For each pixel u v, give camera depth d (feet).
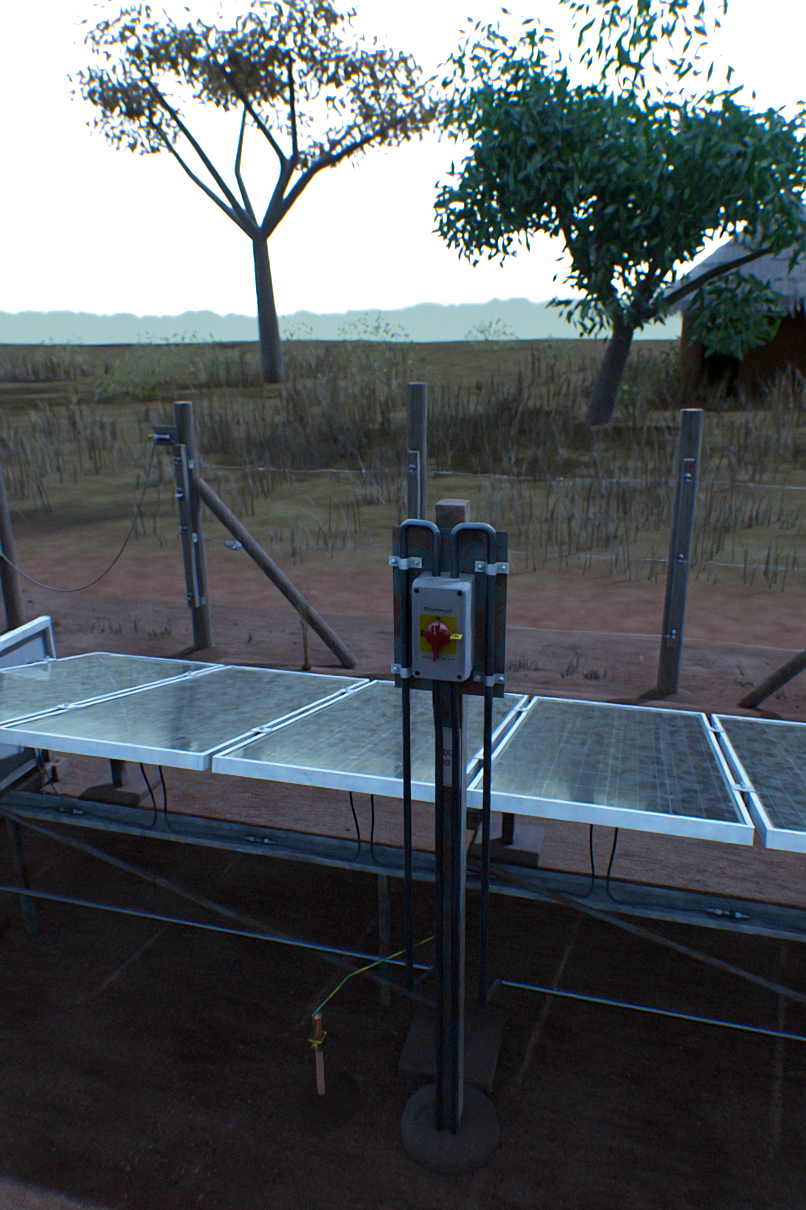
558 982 7.526
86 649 15.347
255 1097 6.442
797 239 37.447
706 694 13.224
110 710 7.514
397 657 5.020
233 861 9.275
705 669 14.152
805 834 5.092
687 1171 5.852
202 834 7.262
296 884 8.879
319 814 10.141
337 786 5.854
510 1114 6.285
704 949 7.888
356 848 7.069
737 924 6.055
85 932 8.212
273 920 8.351
